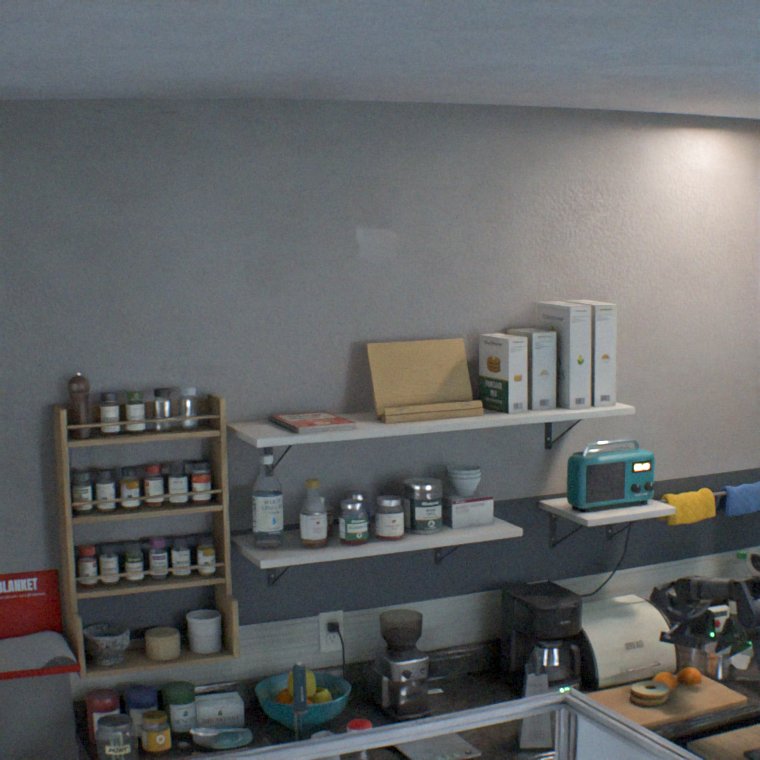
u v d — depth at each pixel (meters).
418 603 3.656
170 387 3.295
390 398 3.400
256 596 3.455
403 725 1.658
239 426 3.311
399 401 3.408
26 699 3.217
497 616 3.774
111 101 3.148
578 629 3.521
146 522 3.306
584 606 3.770
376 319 3.511
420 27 2.008
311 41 2.165
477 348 3.648
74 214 3.143
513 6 1.788
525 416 3.428
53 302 3.146
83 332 3.186
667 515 3.959
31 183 3.089
